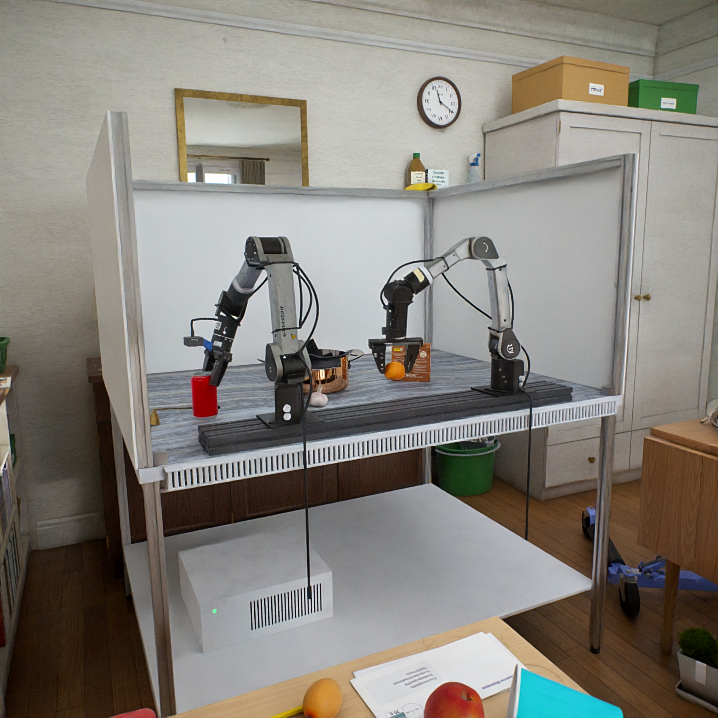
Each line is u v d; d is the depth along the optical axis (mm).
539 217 2086
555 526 2902
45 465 2714
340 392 1917
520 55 3406
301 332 2516
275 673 1573
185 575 1826
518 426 1634
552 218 2032
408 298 1599
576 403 1745
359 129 3083
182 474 1256
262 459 1328
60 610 2269
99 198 1518
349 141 3070
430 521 2453
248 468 1317
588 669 1905
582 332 1957
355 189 2495
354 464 2833
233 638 1687
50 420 2695
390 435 1463
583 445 3230
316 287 2516
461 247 1606
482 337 2431
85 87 2559
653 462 1865
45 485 2726
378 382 2059
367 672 814
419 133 3223
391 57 3095
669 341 3393
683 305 3396
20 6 2425
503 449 3457
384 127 3136
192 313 2313
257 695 777
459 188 2445
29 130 2500
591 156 2973
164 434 1490
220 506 2589
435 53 3183
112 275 1347
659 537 1867
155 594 1310
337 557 2172
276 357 1388
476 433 1575
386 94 3114
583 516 2835
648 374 3363
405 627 1759
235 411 1701
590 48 3595
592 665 1923
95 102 2583
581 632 2091
